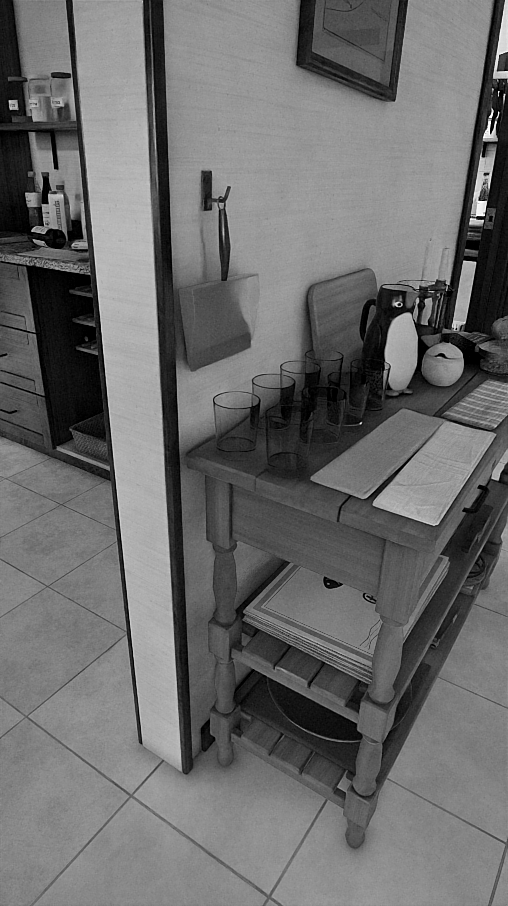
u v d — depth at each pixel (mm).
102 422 2599
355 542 877
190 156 814
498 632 1728
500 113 2958
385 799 1263
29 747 1356
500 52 4222
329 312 1239
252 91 886
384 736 987
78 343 2467
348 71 1068
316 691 1043
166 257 809
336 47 1026
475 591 1642
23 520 2202
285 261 1097
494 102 2860
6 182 2626
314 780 1146
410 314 1164
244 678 1461
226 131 862
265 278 1056
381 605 881
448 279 2008
